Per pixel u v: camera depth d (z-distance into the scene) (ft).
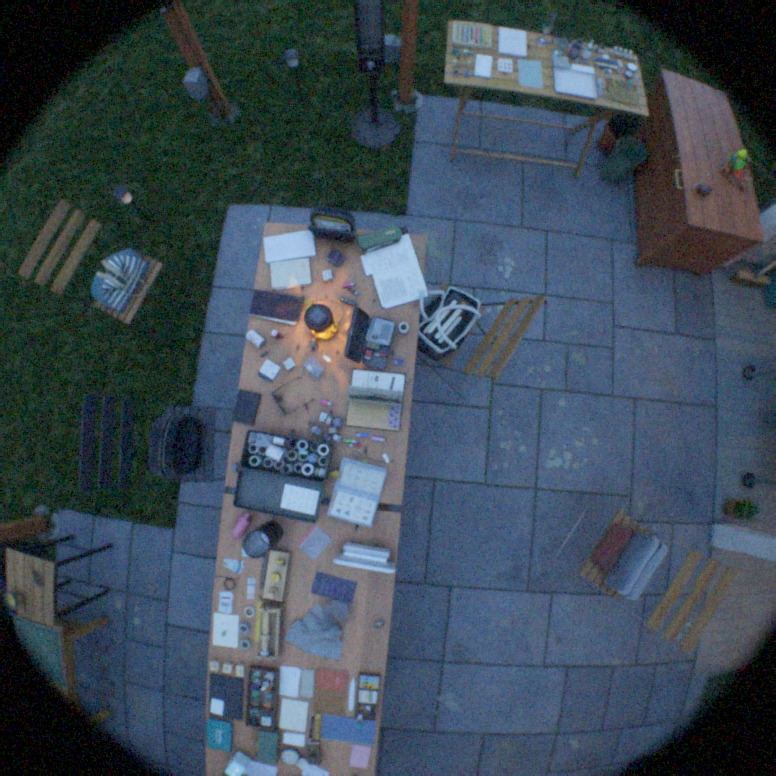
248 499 5.139
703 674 7.133
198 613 7.355
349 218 5.366
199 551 7.521
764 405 7.905
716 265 7.650
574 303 8.187
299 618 5.091
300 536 5.235
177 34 6.363
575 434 7.831
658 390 7.946
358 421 5.415
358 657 5.025
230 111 8.798
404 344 5.579
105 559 7.476
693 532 7.558
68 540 7.383
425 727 7.072
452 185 8.540
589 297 8.204
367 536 5.237
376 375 5.481
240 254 8.320
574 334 8.100
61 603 7.331
